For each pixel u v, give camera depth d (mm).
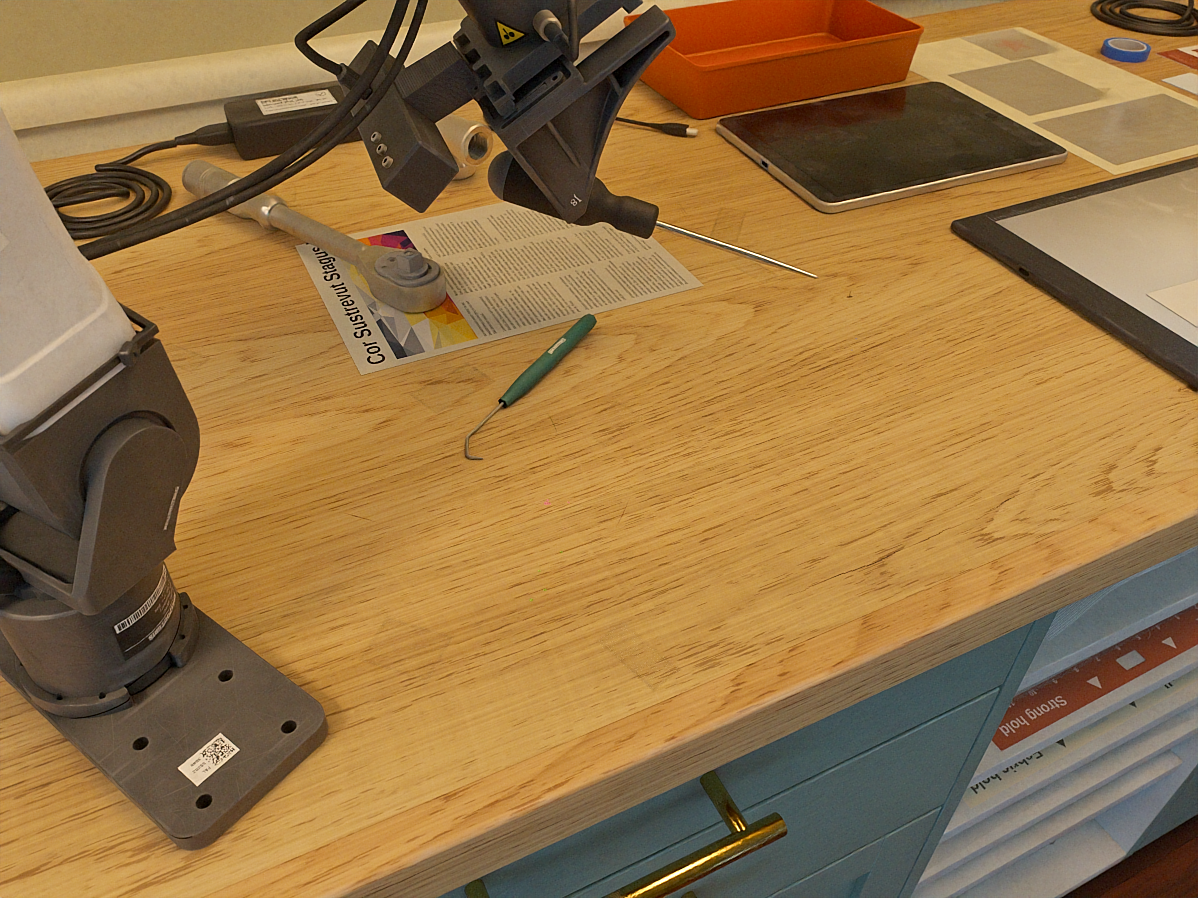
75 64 785
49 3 753
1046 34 1056
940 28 1065
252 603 446
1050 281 655
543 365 571
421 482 509
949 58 994
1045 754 865
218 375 575
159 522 357
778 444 536
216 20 812
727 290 655
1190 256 682
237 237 697
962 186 777
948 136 828
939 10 1131
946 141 820
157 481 350
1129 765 960
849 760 580
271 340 603
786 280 666
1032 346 611
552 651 429
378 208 734
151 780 368
